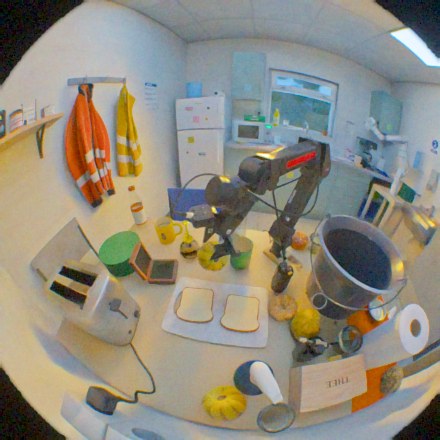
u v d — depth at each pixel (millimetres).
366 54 627
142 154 1331
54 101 320
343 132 1716
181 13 525
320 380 209
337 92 1413
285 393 244
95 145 695
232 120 1982
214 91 1410
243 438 125
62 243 601
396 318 183
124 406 140
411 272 920
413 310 162
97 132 667
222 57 1400
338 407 166
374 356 192
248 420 188
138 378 253
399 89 783
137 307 396
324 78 1320
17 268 289
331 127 1785
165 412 203
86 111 529
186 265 585
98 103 651
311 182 448
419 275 787
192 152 1753
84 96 463
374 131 1172
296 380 239
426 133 647
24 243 355
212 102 1374
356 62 945
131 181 1266
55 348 175
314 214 2075
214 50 1331
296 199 486
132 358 296
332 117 1690
